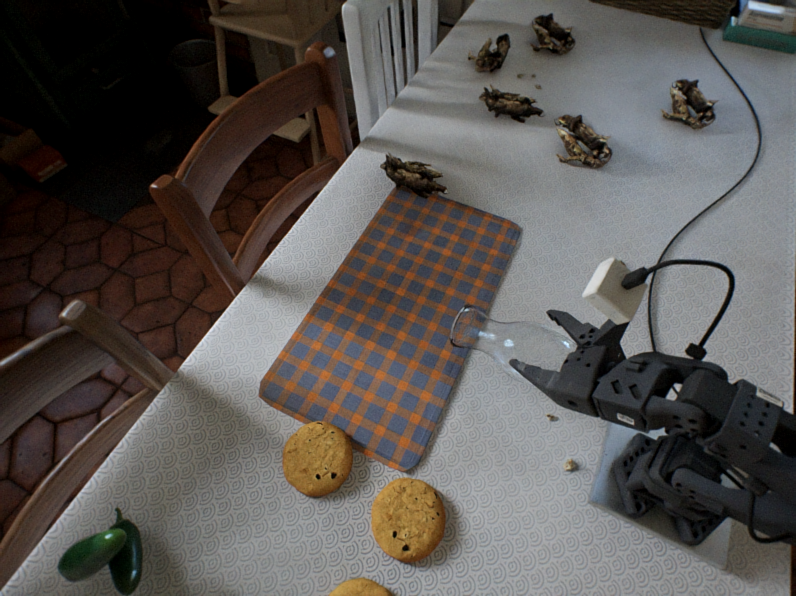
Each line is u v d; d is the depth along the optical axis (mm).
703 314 611
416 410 535
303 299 621
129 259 1625
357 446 512
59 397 1348
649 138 806
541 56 945
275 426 527
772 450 301
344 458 495
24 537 520
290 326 598
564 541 465
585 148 791
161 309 1514
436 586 444
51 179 1841
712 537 455
